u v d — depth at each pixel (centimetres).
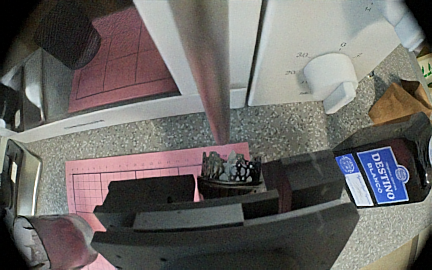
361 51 11.3
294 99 20.5
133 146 23.1
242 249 6.1
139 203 8.4
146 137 23.2
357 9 7.3
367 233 19.5
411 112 17.6
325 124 22.6
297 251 6.4
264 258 6.0
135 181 9.5
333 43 10.7
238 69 13.9
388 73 23.7
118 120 20.7
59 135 22.2
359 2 6.7
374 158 14.0
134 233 6.6
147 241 6.2
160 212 7.4
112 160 22.6
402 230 18.9
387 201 13.6
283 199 9.7
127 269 7.4
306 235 5.9
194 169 22.0
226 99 7.9
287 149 22.3
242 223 6.6
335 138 22.2
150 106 18.4
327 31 9.6
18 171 21.8
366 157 15.0
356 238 19.6
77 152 23.3
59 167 23.1
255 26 9.5
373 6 6.7
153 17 7.9
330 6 7.5
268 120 23.0
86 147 23.4
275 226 6.0
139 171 22.2
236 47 11.3
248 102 21.1
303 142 22.3
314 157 8.7
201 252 6.1
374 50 10.9
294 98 20.3
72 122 18.7
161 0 7.0
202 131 23.1
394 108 20.0
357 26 8.7
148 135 23.3
